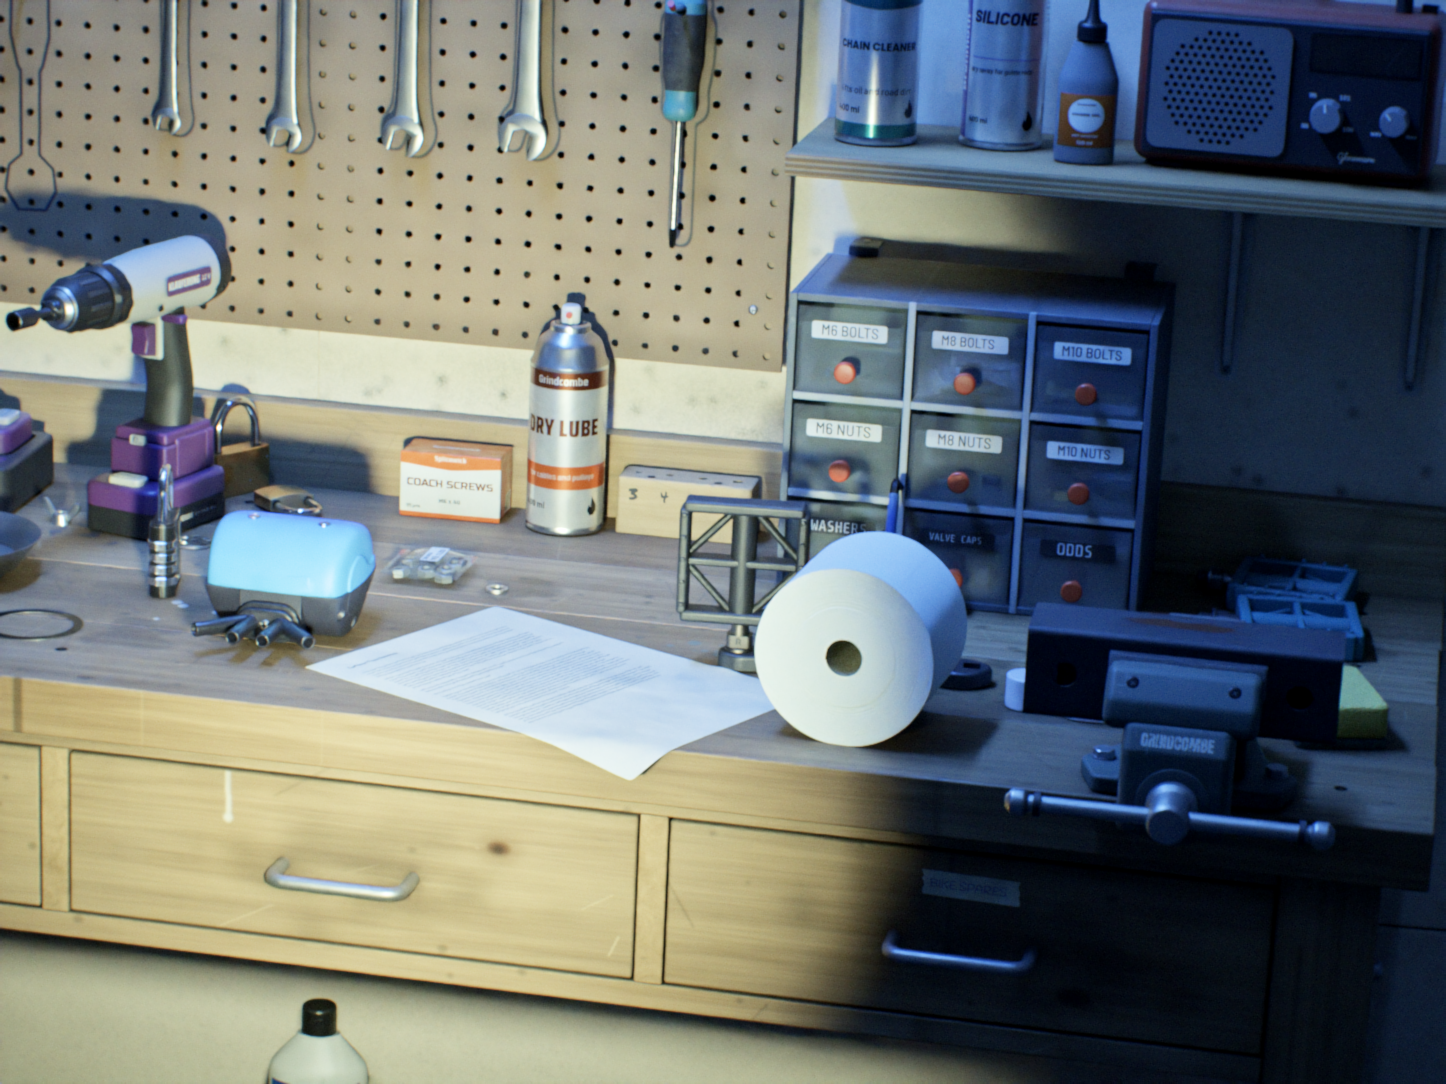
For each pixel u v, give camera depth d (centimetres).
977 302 274.8
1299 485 290.9
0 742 259.5
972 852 246.9
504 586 279.2
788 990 251.9
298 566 261.6
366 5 293.4
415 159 296.0
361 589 265.4
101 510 288.4
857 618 244.9
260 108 297.5
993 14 275.3
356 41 294.3
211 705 251.4
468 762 248.6
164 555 272.2
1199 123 271.4
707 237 292.7
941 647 246.2
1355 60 267.4
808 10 288.8
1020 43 275.7
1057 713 231.8
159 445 288.1
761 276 292.7
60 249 304.3
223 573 262.7
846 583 244.6
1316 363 288.0
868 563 246.0
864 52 275.5
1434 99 267.7
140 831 258.8
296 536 262.8
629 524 295.6
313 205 298.8
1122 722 226.0
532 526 295.0
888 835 247.4
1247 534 290.2
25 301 306.2
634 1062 316.4
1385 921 299.2
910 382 275.5
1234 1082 305.6
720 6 290.2
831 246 293.5
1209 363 289.8
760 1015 252.8
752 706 254.6
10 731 255.2
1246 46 269.0
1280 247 286.2
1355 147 269.0
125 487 287.2
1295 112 269.6
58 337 309.3
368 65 294.7
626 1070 316.7
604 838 251.7
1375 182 272.1
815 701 247.4
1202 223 286.9
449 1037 319.4
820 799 244.1
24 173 303.2
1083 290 280.8
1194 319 289.1
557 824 252.1
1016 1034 249.3
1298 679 228.1
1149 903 244.8
